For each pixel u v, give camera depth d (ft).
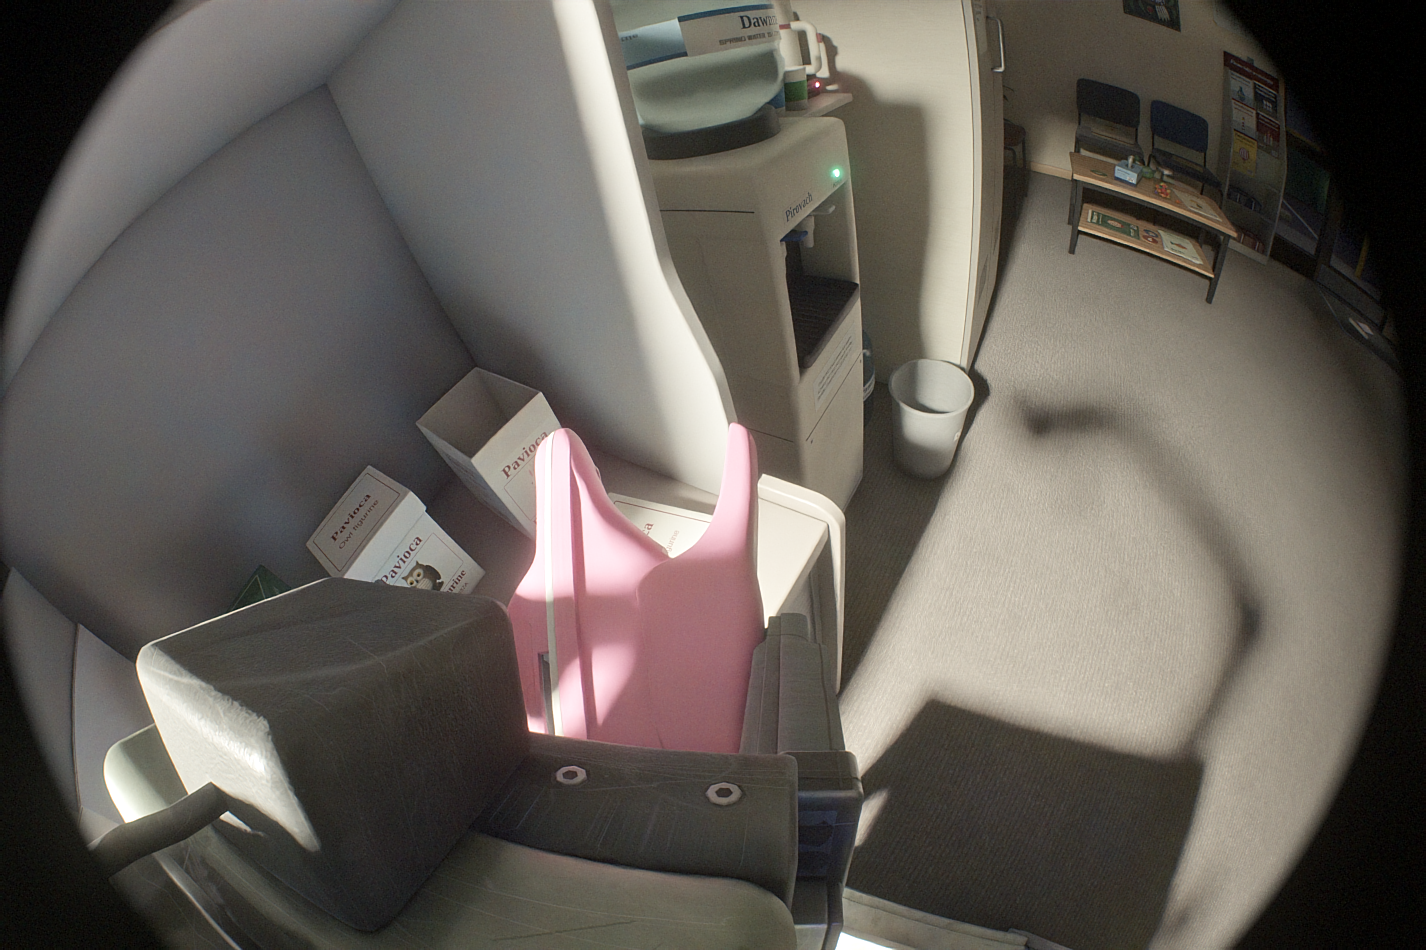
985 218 3.557
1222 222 3.867
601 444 2.113
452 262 1.640
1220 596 2.685
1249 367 3.915
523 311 1.638
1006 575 3.552
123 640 0.963
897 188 3.456
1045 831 2.261
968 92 2.479
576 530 0.510
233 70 0.451
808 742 0.236
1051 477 3.967
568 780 0.166
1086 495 3.746
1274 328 4.131
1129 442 3.921
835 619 2.310
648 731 0.389
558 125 0.926
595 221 1.125
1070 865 2.020
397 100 1.057
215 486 1.318
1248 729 1.899
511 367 2.042
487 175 1.171
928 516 4.080
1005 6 5.781
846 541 4.134
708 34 1.474
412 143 1.197
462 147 1.120
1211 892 1.229
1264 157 3.612
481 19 0.731
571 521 0.509
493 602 0.170
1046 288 5.700
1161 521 3.326
